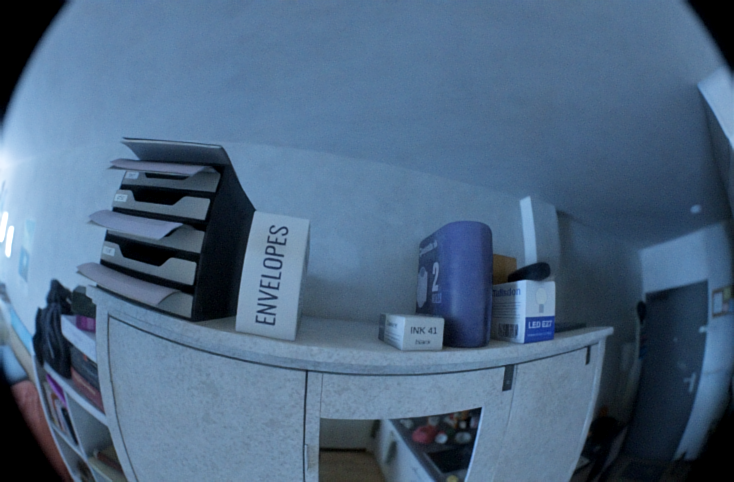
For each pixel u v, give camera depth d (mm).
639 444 798
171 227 248
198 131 816
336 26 436
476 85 579
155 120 682
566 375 415
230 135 872
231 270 428
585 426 398
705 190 429
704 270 731
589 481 577
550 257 1103
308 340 345
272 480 242
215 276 353
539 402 382
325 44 491
